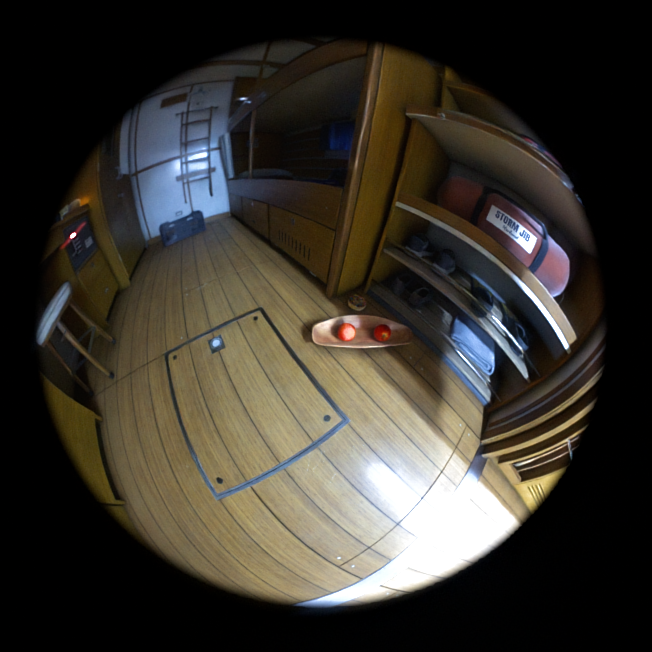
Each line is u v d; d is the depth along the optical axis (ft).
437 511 0.704
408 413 1.572
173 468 0.814
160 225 3.508
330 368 1.885
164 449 0.911
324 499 0.949
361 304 2.489
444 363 2.060
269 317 2.279
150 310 2.051
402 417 1.541
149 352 1.581
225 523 0.587
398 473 1.120
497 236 1.088
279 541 0.565
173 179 3.037
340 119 2.308
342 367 1.908
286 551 0.479
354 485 1.056
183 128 1.682
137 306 2.054
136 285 2.439
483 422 1.396
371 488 1.028
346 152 3.083
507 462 0.632
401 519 0.735
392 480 1.072
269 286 2.720
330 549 0.531
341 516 0.823
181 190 3.578
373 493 0.989
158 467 0.738
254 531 0.603
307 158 4.120
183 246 3.708
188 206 4.227
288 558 0.408
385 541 0.554
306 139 3.609
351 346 1.913
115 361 1.284
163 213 3.657
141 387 1.246
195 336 1.904
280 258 3.375
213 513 0.630
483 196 0.993
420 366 2.002
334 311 2.495
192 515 0.517
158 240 4.153
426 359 2.085
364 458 1.246
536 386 0.797
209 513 0.614
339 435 1.398
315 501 0.930
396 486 1.022
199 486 0.793
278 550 0.475
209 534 0.415
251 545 0.463
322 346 2.071
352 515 0.828
